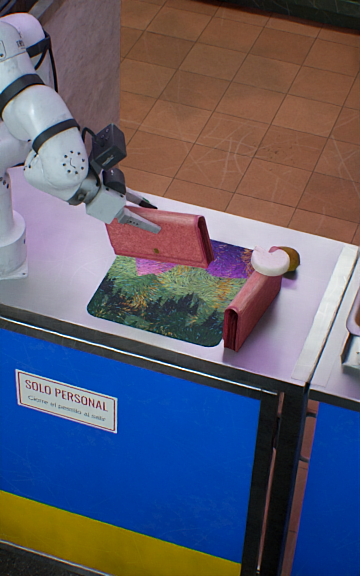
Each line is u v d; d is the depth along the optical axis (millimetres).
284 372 2268
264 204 4063
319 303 2405
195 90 4525
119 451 2577
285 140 4324
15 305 2367
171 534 2694
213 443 2468
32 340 2455
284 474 2423
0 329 2466
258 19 4907
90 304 2375
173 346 2305
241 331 2281
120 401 2481
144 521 2697
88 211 2159
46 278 2425
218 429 2438
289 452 2380
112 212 2166
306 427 3374
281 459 2399
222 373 2292
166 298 2396
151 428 2501
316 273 2467
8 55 2077
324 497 2478
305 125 4394
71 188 2125
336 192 4125
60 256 2474
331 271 2473
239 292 2275
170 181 4131
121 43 4738
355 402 2229
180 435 2485
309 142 4322
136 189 4093
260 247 2518
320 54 4739
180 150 4257
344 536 2532
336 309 2387
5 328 2449
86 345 2403
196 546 2692
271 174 4181
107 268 2454
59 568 3009
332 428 2351
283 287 2434
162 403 2444
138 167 4179
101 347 2393
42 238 2511
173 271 2453
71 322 2341
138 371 2411
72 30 3372
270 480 3236
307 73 4638
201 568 2736
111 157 2102
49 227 2537
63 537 2833
